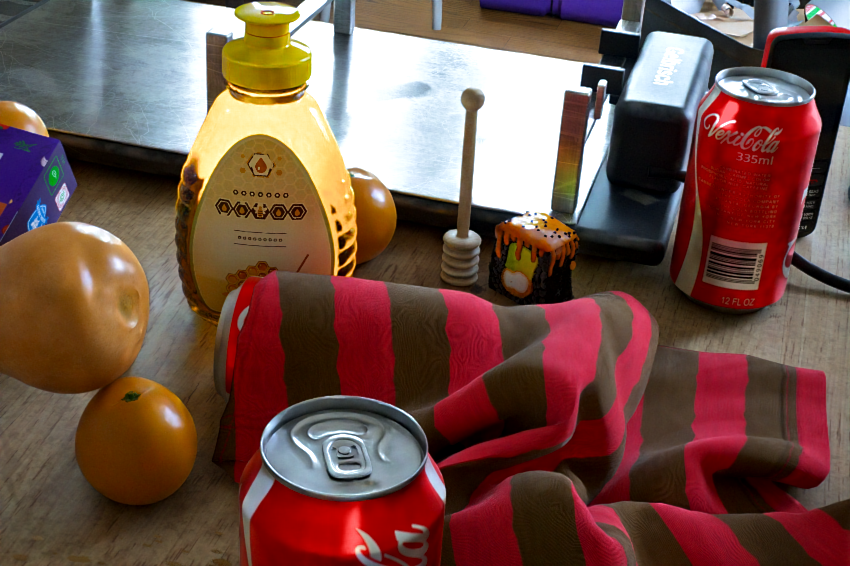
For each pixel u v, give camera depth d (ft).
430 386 1.857
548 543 1.544
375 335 1.884
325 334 1.887
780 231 2.282
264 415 1.893
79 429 1.789
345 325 1.890
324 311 1.902
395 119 2.822
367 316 1.893
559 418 1.711
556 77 3.090
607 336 1.883
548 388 1.712
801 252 2.599
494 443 1.683
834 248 2.622
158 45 3.112
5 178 2.060
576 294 2.405
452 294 1.947
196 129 2.715
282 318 1.898
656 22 6.740
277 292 1.925
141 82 2.912
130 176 2.706
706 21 6.642
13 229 2.029
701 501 1.830
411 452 1.333
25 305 1.696
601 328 1.862
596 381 1.772
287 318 1.897
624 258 2.452
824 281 2.466
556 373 1.719
